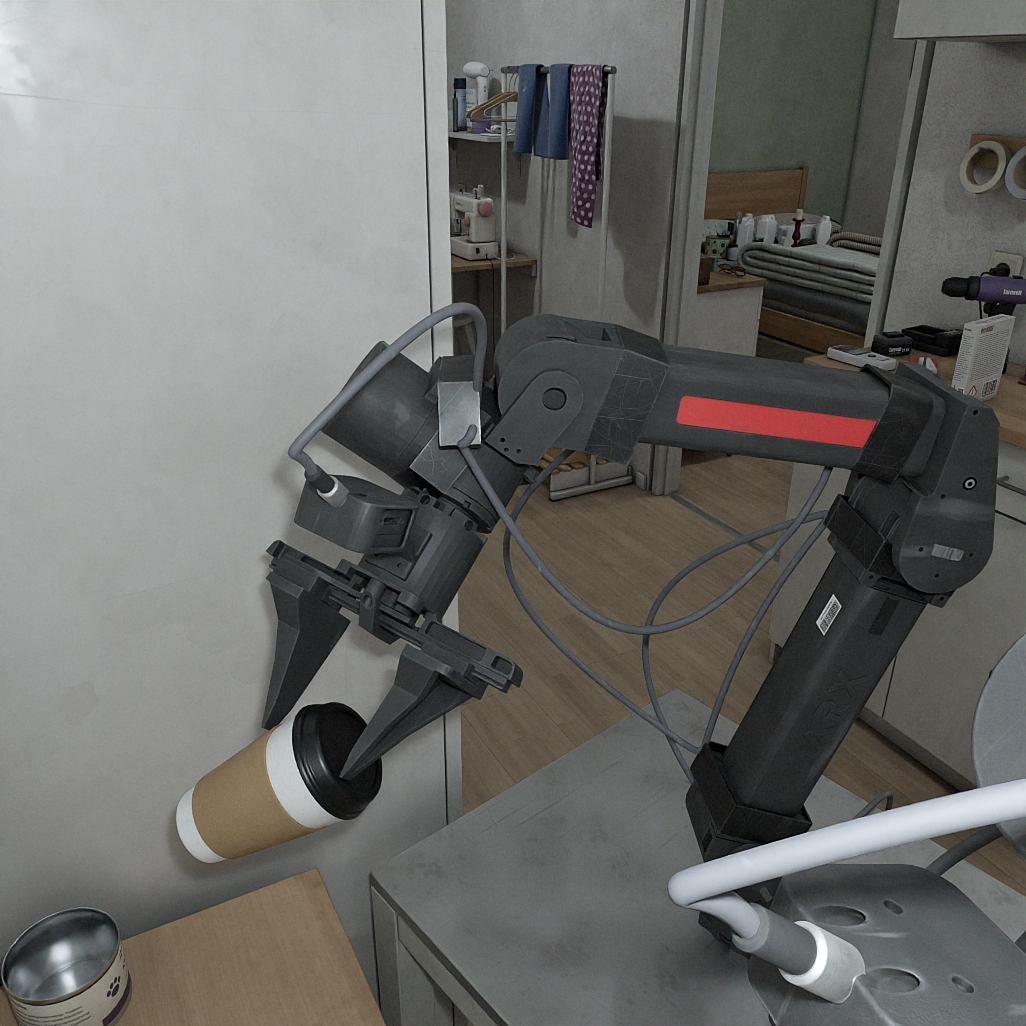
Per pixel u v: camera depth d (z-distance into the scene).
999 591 1.862
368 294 0.627
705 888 0.147
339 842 0.806
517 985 0.672
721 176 6.092
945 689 2.030
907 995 0.166
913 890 0.198
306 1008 0.654
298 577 0.517
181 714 0.682
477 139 3.827
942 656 2.019
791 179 6.386
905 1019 0.160
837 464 0.528
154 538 0.621
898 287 2.406
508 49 3.888
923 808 0.135
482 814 0.826
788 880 0.190
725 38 5.762
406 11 0.570
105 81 0.508
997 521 1.834
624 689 2.448
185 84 0.527
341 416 0.492
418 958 0.742
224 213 0.564
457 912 0.730
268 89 0.549
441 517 0.507
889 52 6.203
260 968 0.683
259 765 0.488
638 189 3.294
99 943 0.678
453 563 0.510
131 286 0.554
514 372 0.487
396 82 0.583
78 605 0.613
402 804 0.825
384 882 0.756
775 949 0.159
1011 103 2.049
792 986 0.182
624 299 3.504
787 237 5.695
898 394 0.514
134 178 0.533
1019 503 1.784
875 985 0.169
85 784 0.666
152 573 0.629
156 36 0.511
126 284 0.552
